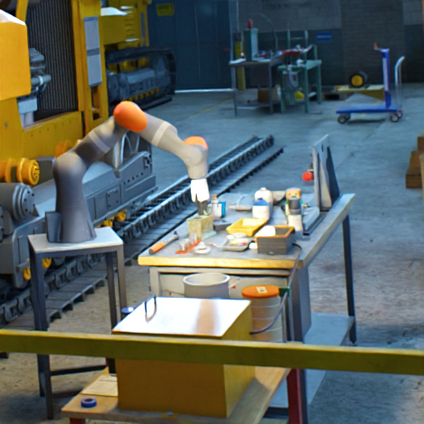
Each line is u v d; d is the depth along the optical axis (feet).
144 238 30.733
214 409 13.789
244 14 75.650
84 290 25.766
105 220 27.976
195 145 18.485
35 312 19.647
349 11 73.067
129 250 29.447
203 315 14.575
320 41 73.885
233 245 17.713
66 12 32.085
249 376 14.830
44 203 25.117
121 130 19.043
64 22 32.131
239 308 14.776
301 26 74.291
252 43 60.343
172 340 10.928
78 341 11.244
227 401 13.784
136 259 29.433
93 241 18.821
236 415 13.810
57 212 19.011
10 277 23.724
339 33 73.407
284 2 74.593
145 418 13.994
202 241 18.205
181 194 34.925
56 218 18.966
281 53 62.284
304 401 16.793
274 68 63.794
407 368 10.063
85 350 11.223
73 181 18.772
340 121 54.107
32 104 30.291
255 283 17.083
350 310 21.244
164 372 13.997
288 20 74.581
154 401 14.075
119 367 14.218
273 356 10.512
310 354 10.380
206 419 13.750
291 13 74.474
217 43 75.946
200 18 76.292
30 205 23.614
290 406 16.388
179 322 14.342
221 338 13.690
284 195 21.185
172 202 34.185
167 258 17.328
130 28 69.797
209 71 76.328
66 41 32.136
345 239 21.182
